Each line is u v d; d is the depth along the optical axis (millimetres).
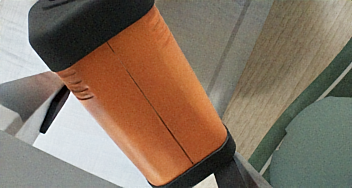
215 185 303
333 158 239
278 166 295
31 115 73
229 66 270
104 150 263
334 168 233
